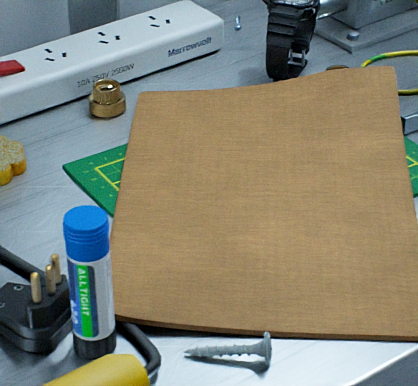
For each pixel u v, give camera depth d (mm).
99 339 689
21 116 931
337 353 699
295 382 678
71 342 709
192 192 832
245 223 799
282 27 948
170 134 900
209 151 879
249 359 695
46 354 701
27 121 933
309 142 887
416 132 913
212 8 1108
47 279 690
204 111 929
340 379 680
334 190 833
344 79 930
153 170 857
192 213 810
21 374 686
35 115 941
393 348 702
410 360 701
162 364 692
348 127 898
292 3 951
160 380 681
